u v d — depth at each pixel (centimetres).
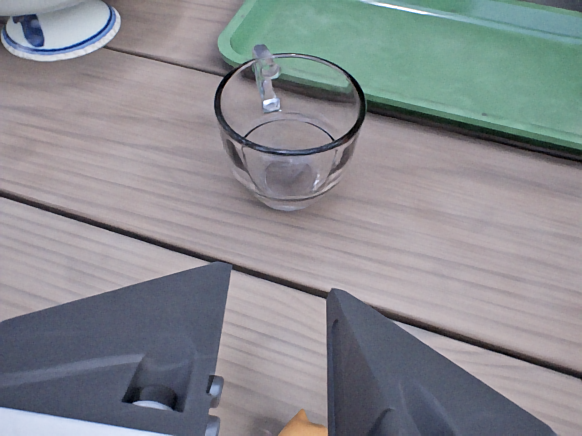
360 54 29.3
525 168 23.9
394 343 9.0
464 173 23.6
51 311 6.6
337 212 21.7
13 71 27.4
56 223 20.8
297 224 21.2
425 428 6.9
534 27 30.9
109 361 5.8
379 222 21.5
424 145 24.7
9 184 22.1
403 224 21.5
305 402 16.5
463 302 19.1
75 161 23.1
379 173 23.4
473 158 24.3
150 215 21.3
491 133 24.7
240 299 18.8
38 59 27.9
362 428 7.4
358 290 19.3
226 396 16.5
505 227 21.6
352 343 8.9
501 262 20.4
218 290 9.2
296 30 30.7
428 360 8.6
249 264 19.9
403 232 21.2
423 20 32.1
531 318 18.8
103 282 19.1
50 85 26.7
